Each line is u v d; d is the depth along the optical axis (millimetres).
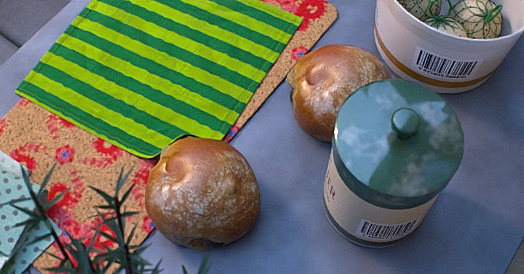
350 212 507
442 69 586
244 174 540
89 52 653
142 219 566
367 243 544
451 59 566
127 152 598
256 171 591
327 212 558
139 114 616
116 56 650
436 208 572
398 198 446
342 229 546
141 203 574
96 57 649
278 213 571
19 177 561
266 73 638
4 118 617
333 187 511
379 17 612
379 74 578
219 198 517
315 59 586
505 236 557
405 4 626
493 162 593
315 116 573
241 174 537
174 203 516
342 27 670
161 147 598
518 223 563
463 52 552
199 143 543
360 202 480
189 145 542
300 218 569
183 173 524
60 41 663
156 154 580
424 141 461
